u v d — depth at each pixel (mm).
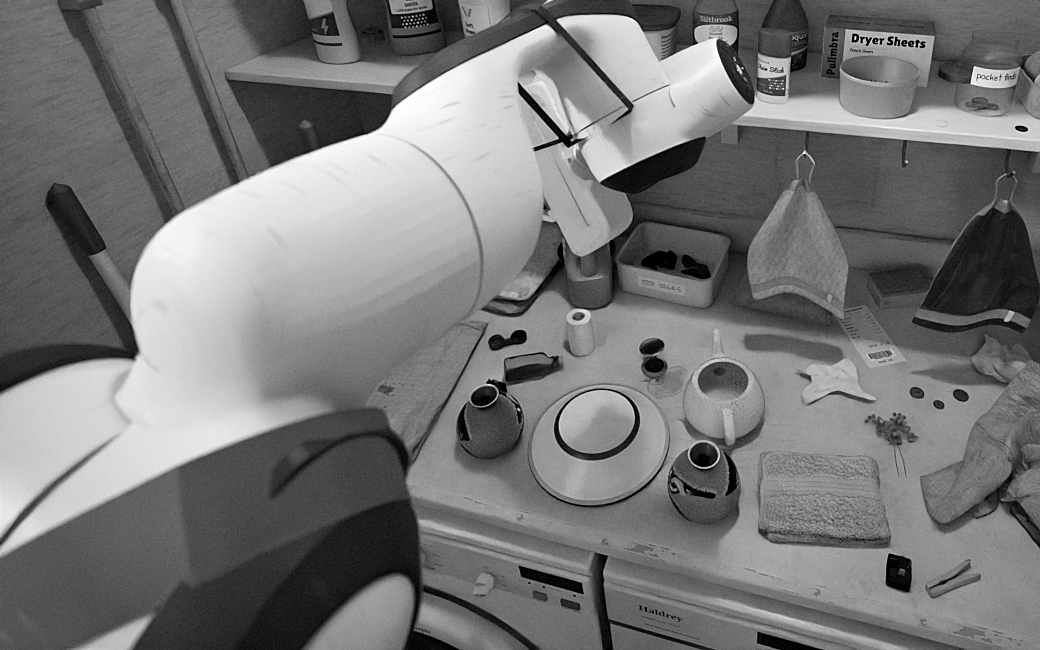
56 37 927
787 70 963
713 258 1383
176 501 197
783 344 1173
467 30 1077
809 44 1191
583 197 697
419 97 360
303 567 198
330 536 207
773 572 819
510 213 328
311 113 1398
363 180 274
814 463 922
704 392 1066
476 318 1252
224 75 1188
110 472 214
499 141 348
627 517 888
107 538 194
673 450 981
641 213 1438
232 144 1174
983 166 1211
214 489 201
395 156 295
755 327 1214
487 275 315
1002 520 872
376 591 214
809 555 837
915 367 1116
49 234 941
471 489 930
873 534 835
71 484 211
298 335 233
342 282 246
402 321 270
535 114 704
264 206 247
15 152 893
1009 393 994
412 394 1067
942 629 766
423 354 1154
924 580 806
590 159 535
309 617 193
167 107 1091
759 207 1377
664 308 1267
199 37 1135
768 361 1138
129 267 1055
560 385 1100
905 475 934
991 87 907
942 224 1287
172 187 1072
